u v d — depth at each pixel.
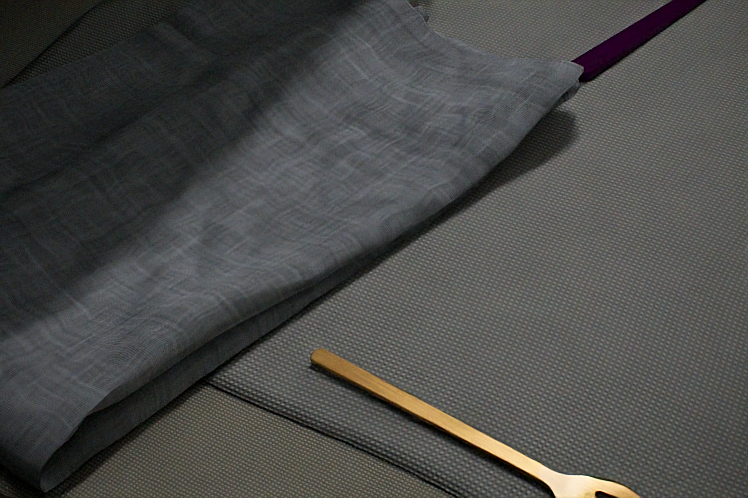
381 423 0.520
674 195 0.612
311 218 0.596
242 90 0.647
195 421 0.526
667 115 0.656
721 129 0.646
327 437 0.517
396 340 0.552
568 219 0.603
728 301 0.560
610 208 0.607
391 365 0.542
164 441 0.519
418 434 0.515
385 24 0.691
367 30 0.686
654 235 0.592
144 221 0.596
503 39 0.711
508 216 0.606
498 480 0.497
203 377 0.542
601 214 0.604
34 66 0.712
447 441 0.512
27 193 0.594
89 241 0.583
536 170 0.629
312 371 0.541
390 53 0.683
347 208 0.598
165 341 0.524
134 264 0.579
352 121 0.649
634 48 0.698
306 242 0.577
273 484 0.501
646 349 0.542
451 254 0.589
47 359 0.529
